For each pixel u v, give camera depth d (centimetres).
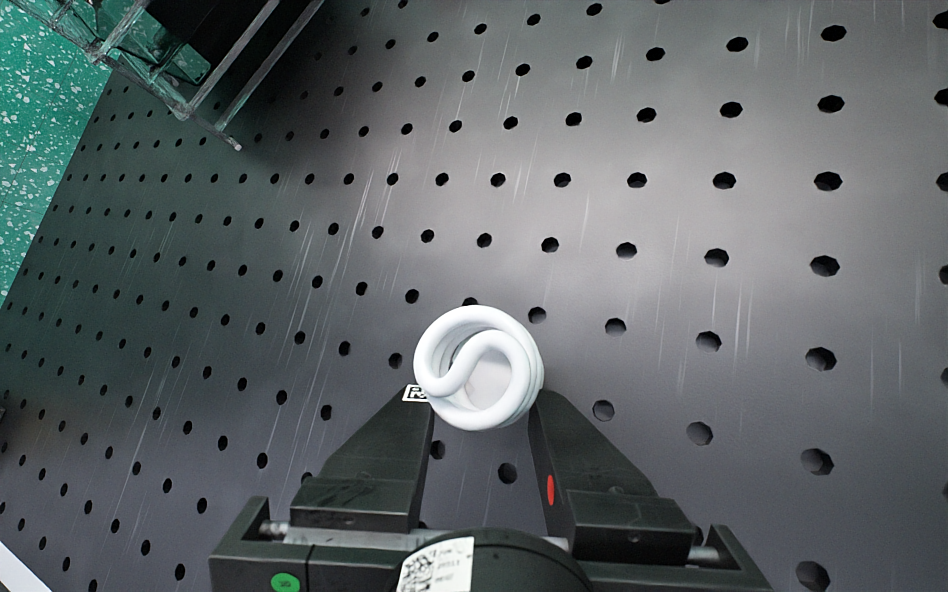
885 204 20.8
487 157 31.3
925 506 17.3
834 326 20.2
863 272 20.3
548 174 28.8
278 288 36.2
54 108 58.8
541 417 16.9
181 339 39.4
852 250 20.8
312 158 39.3
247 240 39.7
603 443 15.5
